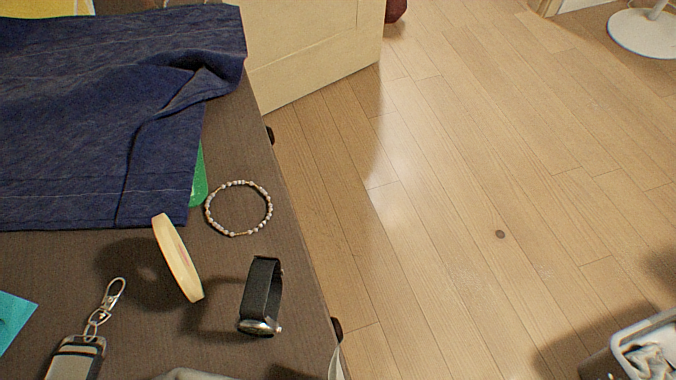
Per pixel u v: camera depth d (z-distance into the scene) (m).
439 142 1.582
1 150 0.505
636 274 1.299
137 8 0.667
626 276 1.296
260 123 0.537
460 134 1.604
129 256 0.435
